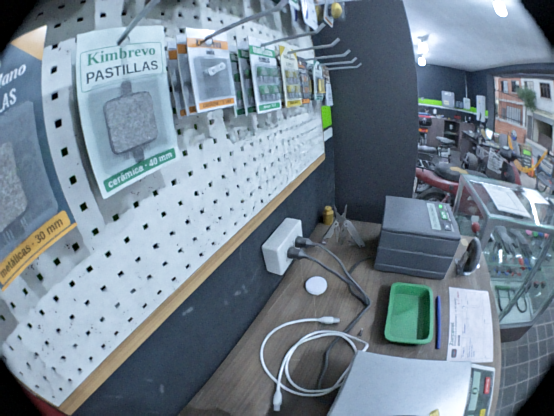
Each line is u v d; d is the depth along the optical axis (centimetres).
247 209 33.7
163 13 15.0
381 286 46.0
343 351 33.5
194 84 15.1
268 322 42.6
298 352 35.1
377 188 82.4
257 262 42.7
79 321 10.7
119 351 14.0
